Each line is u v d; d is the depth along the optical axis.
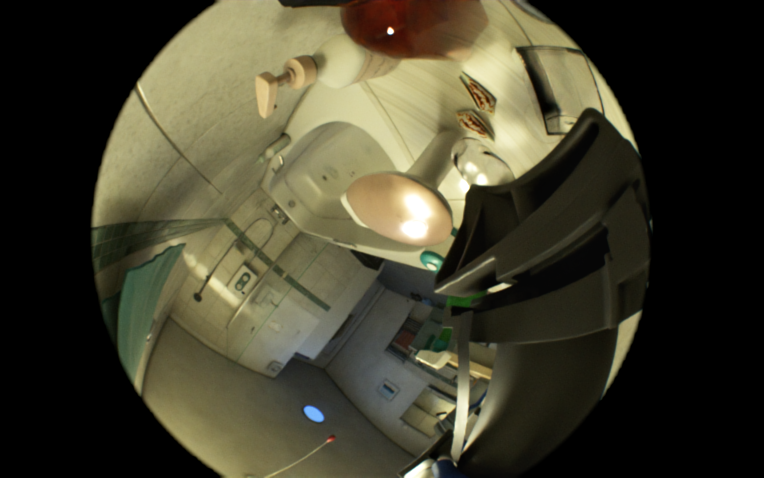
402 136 0.267
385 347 2.913
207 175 0.274
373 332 3.304
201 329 1.098
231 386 0.918
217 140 0.201
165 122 0.054
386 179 0.127
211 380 0.753
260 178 1.061
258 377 1.425
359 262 2.382
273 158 0.745
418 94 0.189
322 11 0.068
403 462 0.864
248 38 0.055
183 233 0.356
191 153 0.152
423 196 0.116
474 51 0.093
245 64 0.093
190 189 0.234
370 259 2.040
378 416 1.883
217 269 1.278
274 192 1.452
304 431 0.976
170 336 0.660
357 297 2.455
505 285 0.359
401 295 3.625
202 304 1.145
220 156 0.265
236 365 1.296
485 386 0.328
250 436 0.475
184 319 0.964
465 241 0.099
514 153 0.165
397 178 0.122
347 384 2.625
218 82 0.085
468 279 0.060
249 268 1.469
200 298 0.991
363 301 3.643
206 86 0.074
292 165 1.233
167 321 0.748
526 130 0.130
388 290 3.923
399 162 0.351
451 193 0.298
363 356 2.981
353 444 1.083
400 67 0.164
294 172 1.472
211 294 1.225
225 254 1.275
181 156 0.131
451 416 0.316
